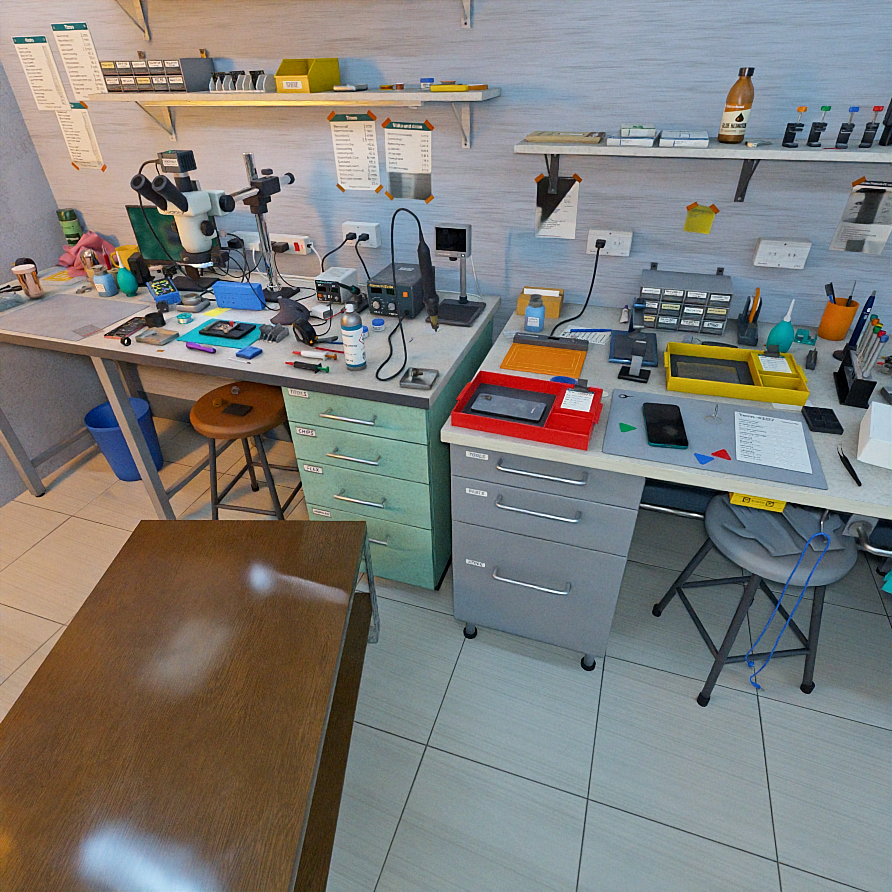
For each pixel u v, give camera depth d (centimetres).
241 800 92.5
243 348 153.6
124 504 223.3
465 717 149.0
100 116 196.5
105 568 195.5
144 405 236.3
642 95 144.0
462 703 152.2
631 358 143.4
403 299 167.7
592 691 154.3
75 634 120.0
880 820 127.4
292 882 84.8
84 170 211.0
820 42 128.0
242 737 101.1
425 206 177.4
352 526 145.6
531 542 133.4
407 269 176.8
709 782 134.6
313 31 160.2
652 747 141.6
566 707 150.7
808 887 117.6
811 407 122.8
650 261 165.2
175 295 184.1
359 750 142.7
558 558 133.4
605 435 117.1
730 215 152.3
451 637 169.5
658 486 206.7
